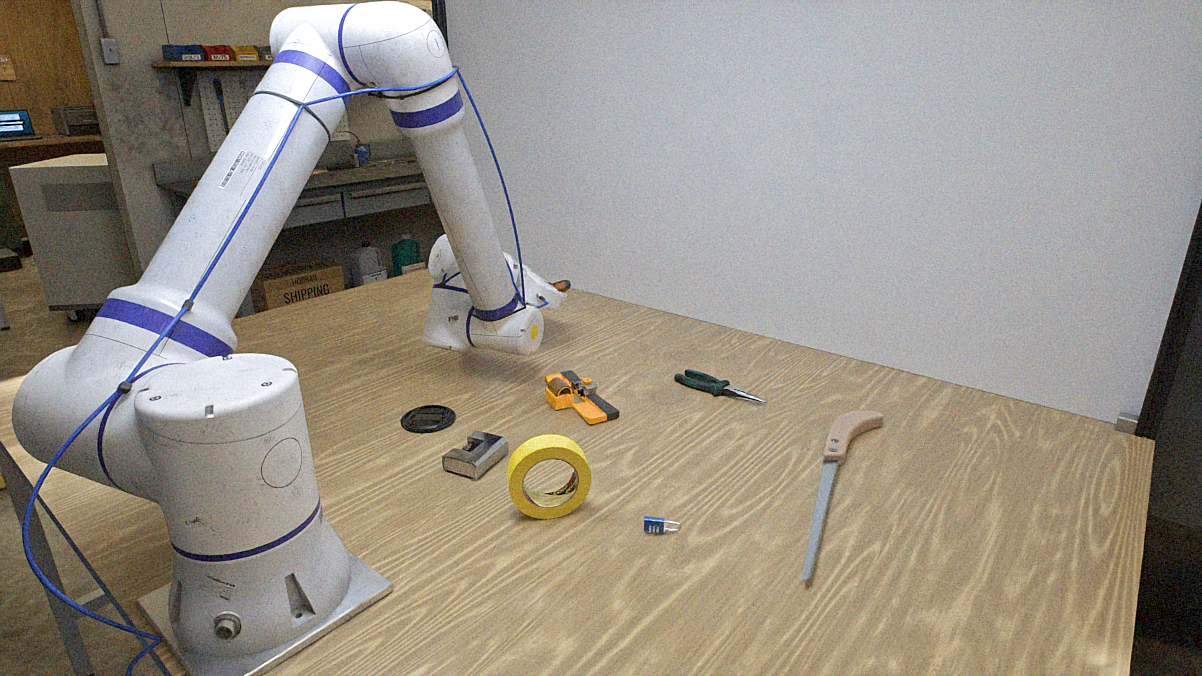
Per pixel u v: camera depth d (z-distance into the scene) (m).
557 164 1.924
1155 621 1.811
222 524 0.701
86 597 1.619
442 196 1.132
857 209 1.426
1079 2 1.102
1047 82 1.159
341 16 0.981
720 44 1.519
